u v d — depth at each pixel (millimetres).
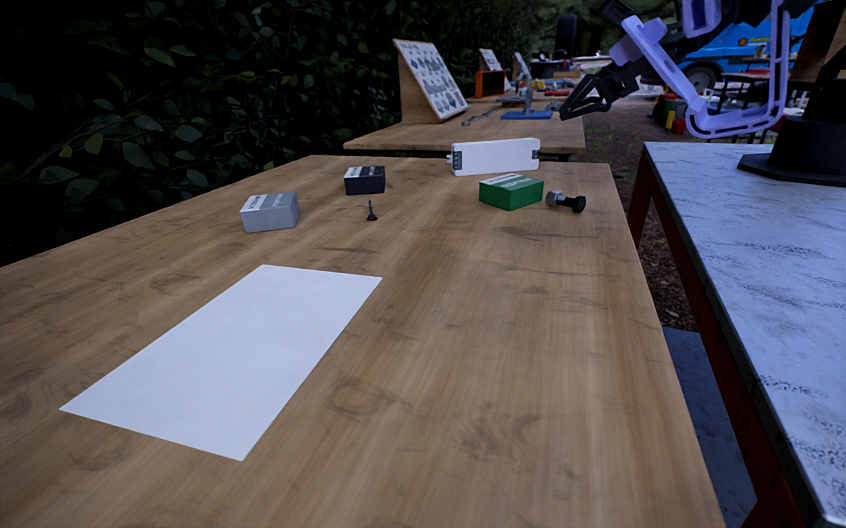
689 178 633
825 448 197
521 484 191
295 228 521
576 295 341
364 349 289
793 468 194
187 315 342
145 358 290
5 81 877
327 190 681
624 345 279
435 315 324
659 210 627
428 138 1125
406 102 1424
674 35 551
